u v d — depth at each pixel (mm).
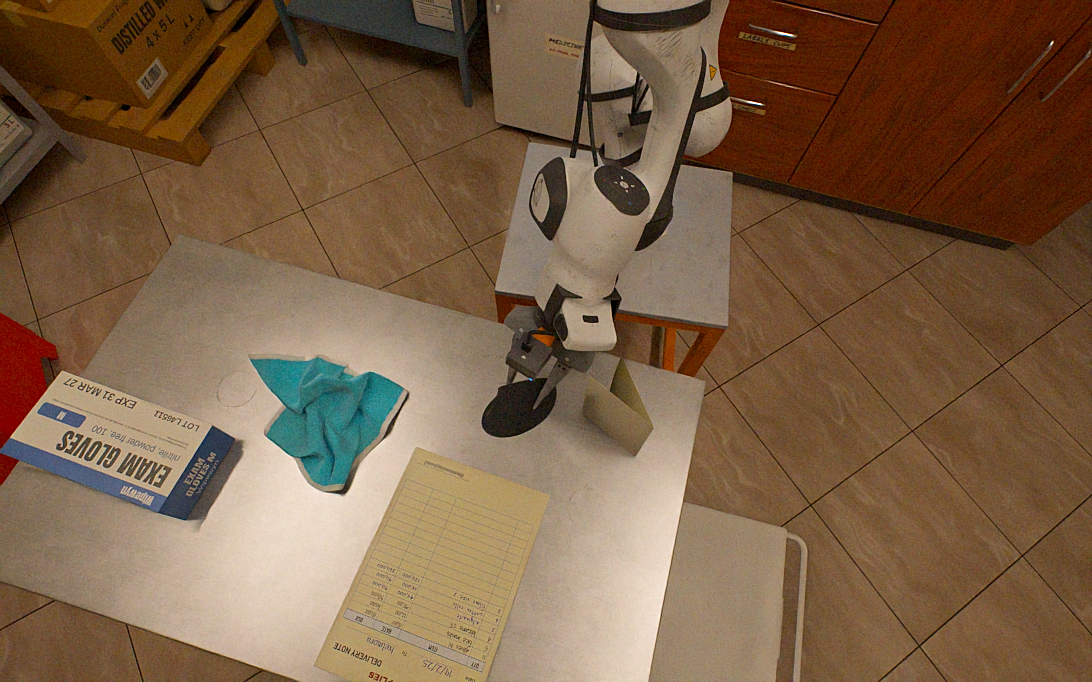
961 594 1532
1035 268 1997
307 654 741
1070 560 1584
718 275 1154
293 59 2246
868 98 1602
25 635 1387
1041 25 1330
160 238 1874
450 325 950
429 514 819
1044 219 1791
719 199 1236
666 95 659
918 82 1524
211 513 808
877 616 1499
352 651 743
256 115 2115
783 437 1692
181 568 776
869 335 1852
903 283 1943
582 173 667
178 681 1363
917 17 1388
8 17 1716
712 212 1220
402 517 816
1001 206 1789
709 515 1293
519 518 823
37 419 783
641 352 1786
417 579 783
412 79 2232
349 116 2136
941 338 1860
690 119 684
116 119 1949
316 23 2338
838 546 1569
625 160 956
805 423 1714
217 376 893
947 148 1671
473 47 2324
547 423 887
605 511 835
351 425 859
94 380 880
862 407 1745
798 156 1841
